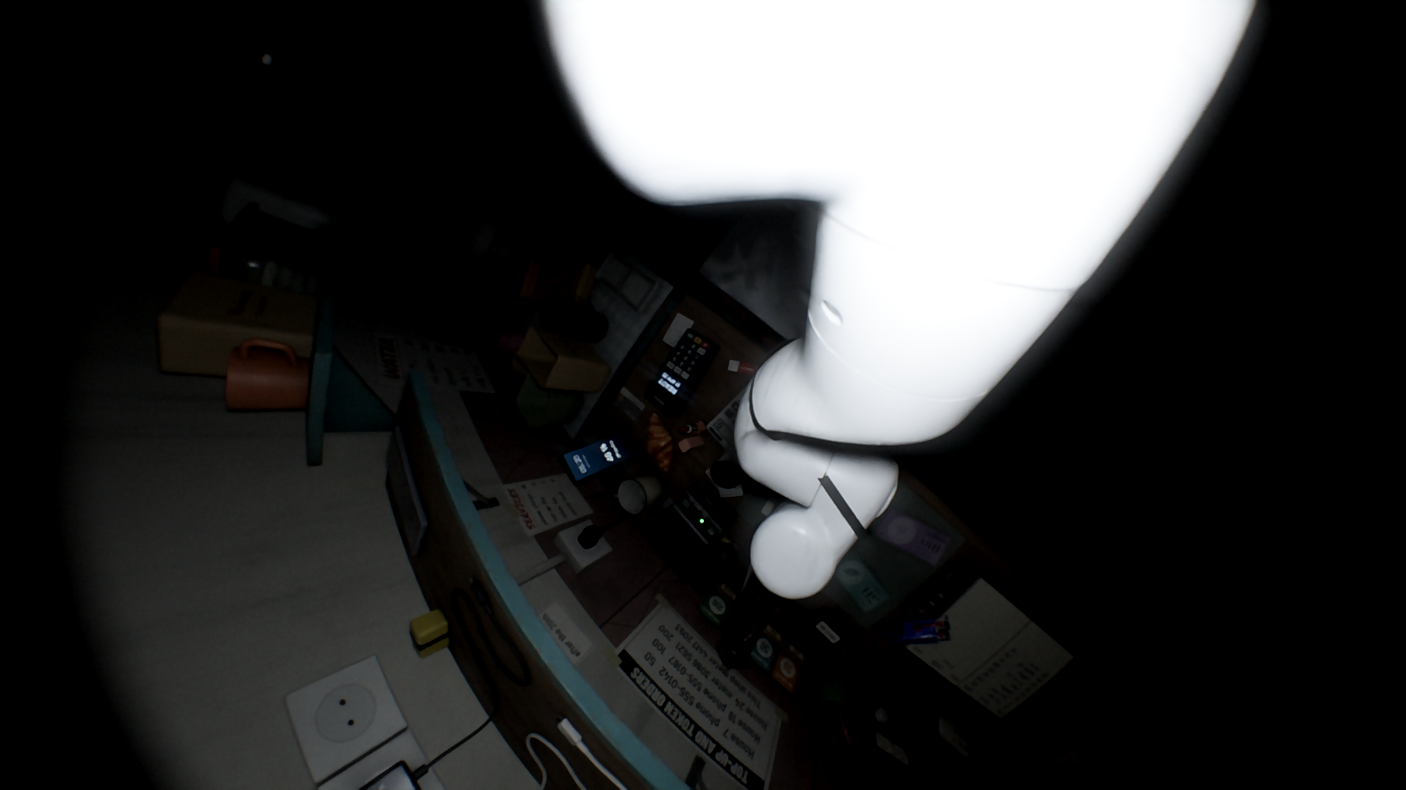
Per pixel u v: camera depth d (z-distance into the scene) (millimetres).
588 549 471
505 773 162
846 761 341
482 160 1470
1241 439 371
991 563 401
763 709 410
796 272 520
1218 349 441
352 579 193
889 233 53
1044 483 899
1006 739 447
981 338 56
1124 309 781
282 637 107
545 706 159
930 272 52
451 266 980
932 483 1069
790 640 504
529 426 624
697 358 571
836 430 116
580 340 709
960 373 67
